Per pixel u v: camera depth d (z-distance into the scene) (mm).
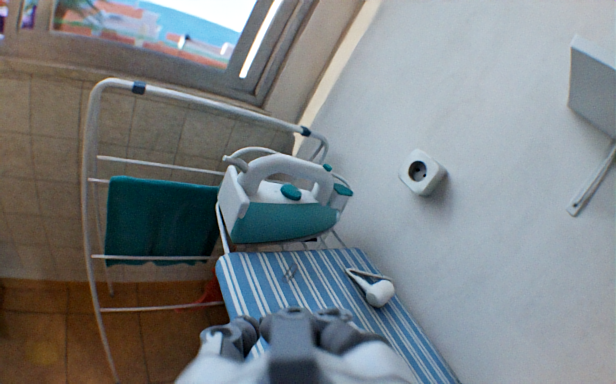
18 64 285
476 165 385
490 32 348
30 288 642
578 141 248
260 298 312
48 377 481
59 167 508
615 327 176
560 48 252
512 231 330
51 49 346
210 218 556
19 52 293
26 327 538
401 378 81
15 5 221
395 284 495
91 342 689
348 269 438
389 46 539
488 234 362
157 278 999
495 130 358
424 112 469
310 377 62
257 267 353
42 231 572
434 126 452
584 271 232
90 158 553
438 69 442
